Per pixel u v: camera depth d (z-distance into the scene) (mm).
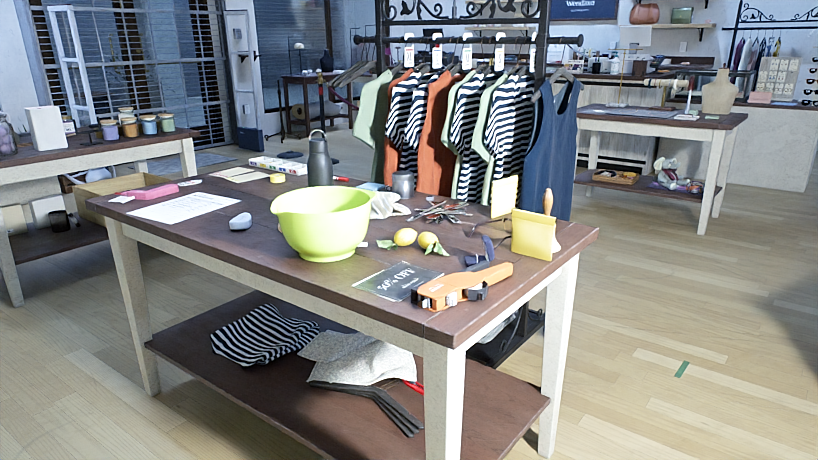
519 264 1365
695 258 3447
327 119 7697
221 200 1900
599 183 4204
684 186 4093
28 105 5267
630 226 4009
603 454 1874
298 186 2065
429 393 1195
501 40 2017
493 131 1896
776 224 4022
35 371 2364
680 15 6627
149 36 5906
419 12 2204
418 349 1208
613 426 2005
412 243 1505
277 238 1550
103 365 2400
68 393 2218
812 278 3164
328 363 1959
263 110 7368
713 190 3710
